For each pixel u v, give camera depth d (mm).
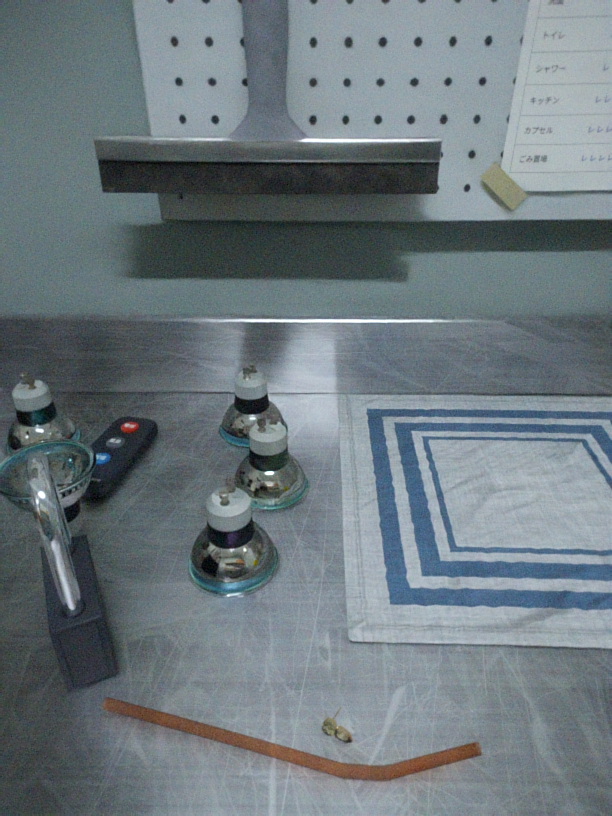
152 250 552
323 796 287
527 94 456
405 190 454
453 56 446
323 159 441
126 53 472
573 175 485
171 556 416
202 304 579
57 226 542
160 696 329
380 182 452
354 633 361
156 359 584
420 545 422
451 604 379
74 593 307
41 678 339
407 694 330
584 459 509
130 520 447
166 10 434
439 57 447
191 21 437
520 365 583
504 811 283
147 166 448
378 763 300
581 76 450
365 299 574
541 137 471
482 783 293
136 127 499
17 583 397
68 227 542
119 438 516
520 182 488
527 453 516
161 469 499
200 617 373
